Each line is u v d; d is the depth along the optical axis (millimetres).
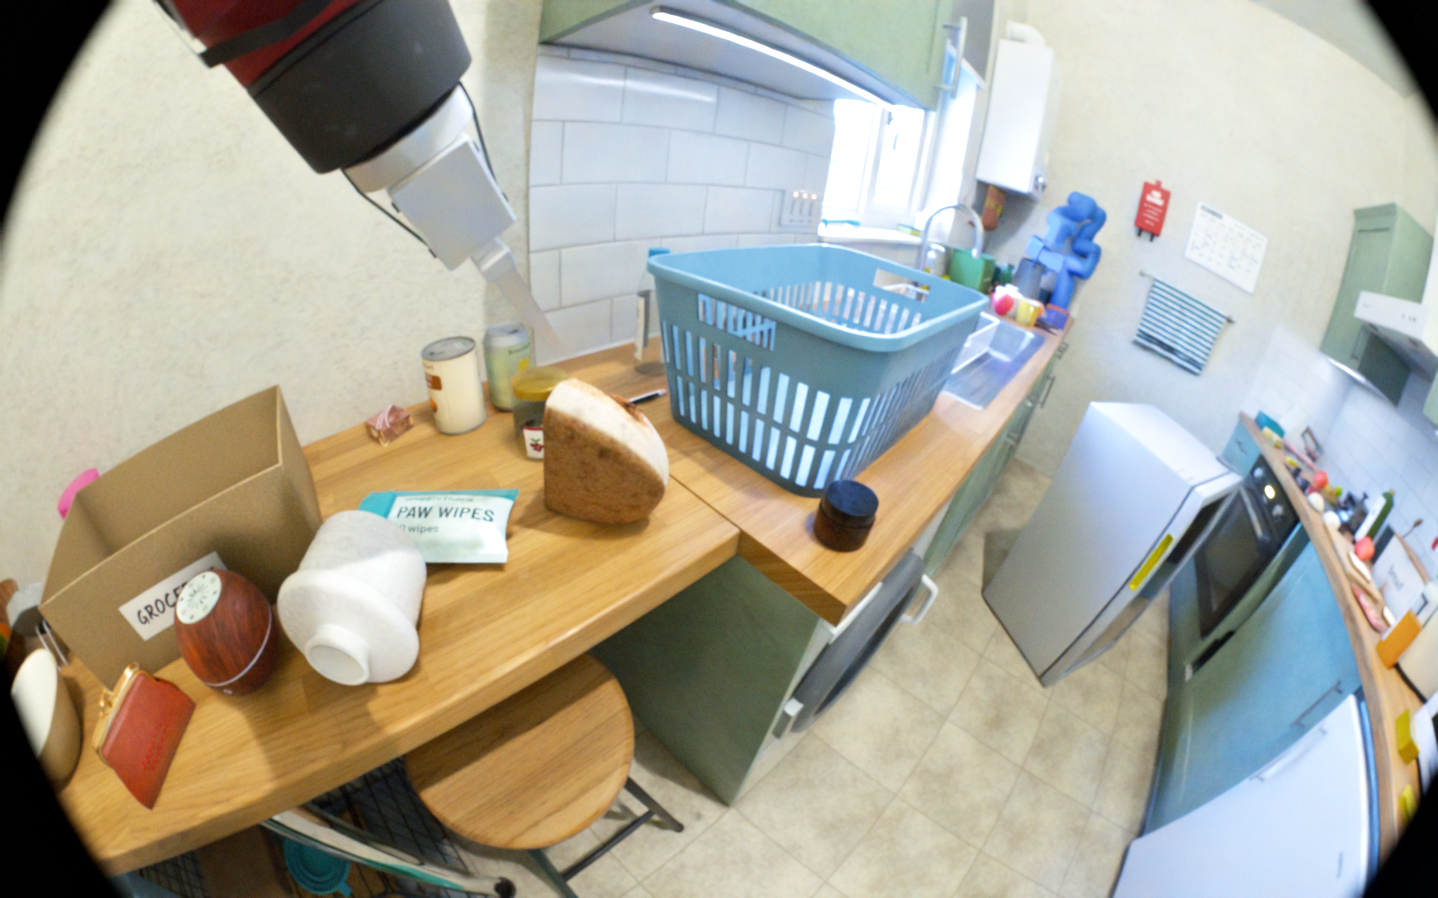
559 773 429
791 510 501
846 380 411
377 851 290
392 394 552
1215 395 1513
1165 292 1527
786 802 934
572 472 382
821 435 459
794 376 442
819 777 997
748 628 529
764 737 615
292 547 281
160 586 162
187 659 141
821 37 406
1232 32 661
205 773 121
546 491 412
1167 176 1340
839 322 852
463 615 330
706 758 846
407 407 572
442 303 554
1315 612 488
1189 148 1186
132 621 131
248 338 349
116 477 177
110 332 168
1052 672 1192
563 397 337
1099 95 1399
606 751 465
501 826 355
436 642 303
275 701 205
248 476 344
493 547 373
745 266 667
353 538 250
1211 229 1268
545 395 472
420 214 144
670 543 439
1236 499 1197
